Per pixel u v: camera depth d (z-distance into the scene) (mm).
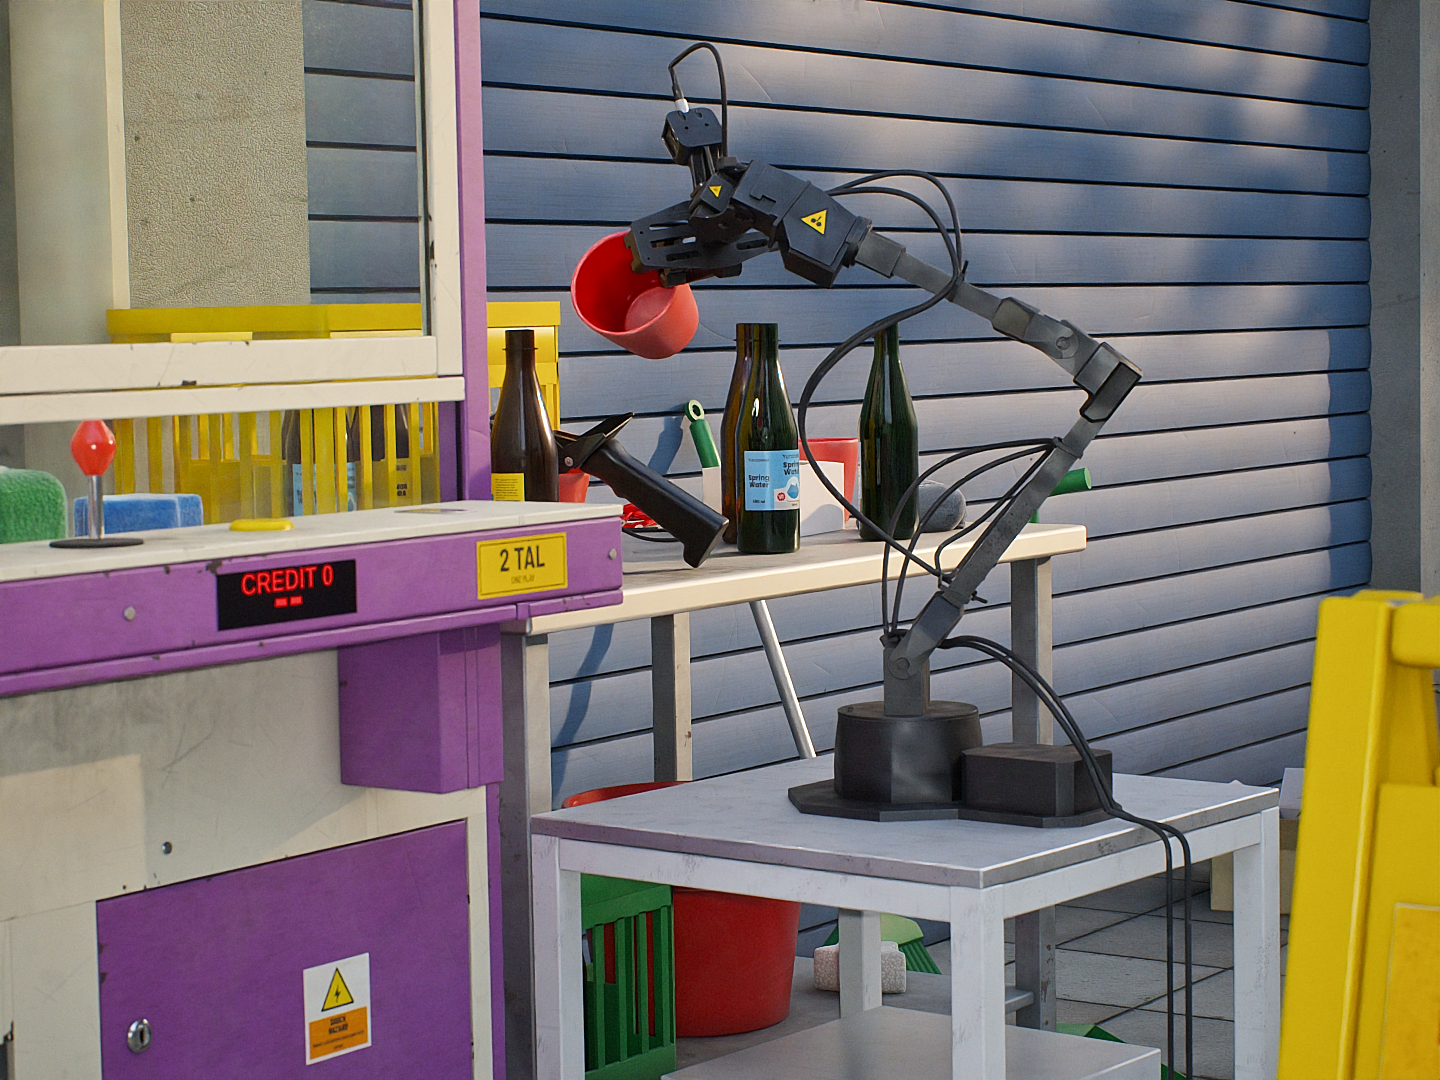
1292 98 5716
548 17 3905
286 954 2206
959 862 2382
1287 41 5687
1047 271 4974
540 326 3099
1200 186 5424
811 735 4444
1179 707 5405
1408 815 1404
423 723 2194
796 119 4370
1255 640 5649
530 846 2688
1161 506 5322
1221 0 5464
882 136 4554
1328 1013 1406
